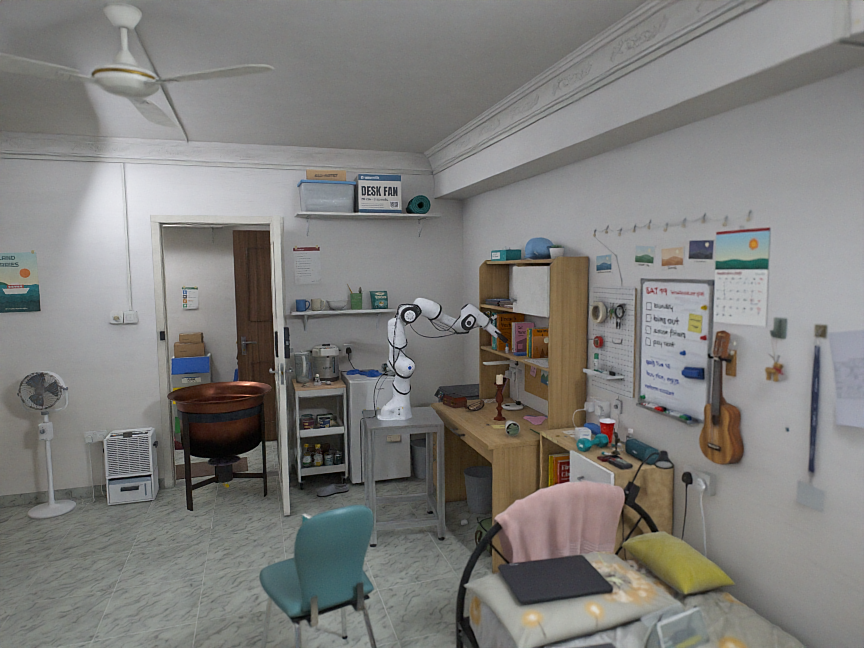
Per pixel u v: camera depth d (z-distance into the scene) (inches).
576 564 84.18
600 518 92.55
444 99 128.10
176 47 96.70
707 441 90.42
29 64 74.88
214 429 157.26
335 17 85.83
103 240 166.02
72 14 83.91
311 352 180.03
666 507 101.68
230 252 229.07
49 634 105.92
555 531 90.64
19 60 73.69
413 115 141.21
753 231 83.88
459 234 198.33
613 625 74.38
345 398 174.16
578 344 125.85
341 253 186.77
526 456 124.48
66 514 158.33
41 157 159.24
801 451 77.99
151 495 166.48
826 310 73.84
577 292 124.69
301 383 177.48
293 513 157.42
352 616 110.43
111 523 152.37
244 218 176.59
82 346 166.67
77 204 163.32
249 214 177.33
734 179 87.03
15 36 91.50
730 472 89.87
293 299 183.43
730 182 87.77
